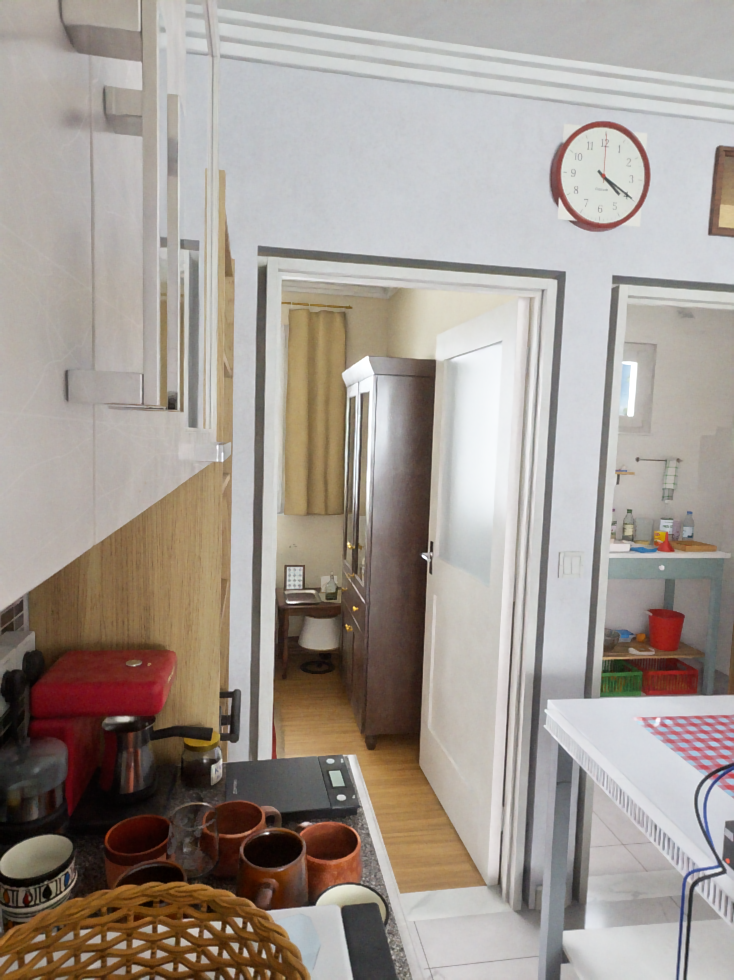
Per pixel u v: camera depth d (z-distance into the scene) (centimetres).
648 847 242.9
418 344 367.8
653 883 223.3
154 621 118.4
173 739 121.1
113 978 41.3
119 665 103.5
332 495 447.7
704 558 380.7
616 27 163.6
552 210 187.8
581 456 196.8
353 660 334.9
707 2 153.9
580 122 186.7
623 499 420.6
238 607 183.0
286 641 392.4
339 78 174.0
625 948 164.8
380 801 266.5
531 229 187.2
